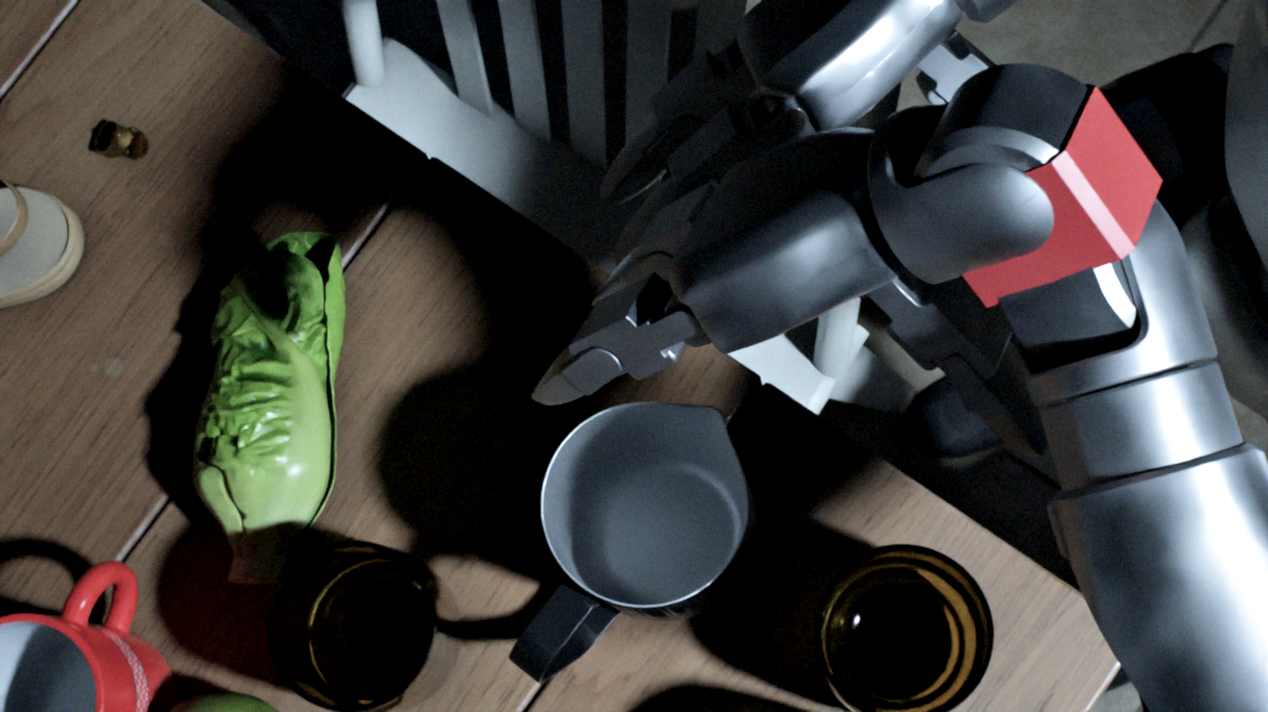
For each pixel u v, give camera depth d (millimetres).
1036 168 548
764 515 882
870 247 592
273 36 1816
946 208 564
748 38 756
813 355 1243
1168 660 557
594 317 667
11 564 922
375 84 1323
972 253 572
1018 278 578
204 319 938
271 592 903
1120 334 572
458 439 909
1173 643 556
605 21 1777
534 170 1298
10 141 973
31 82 980
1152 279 566
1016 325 586
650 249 696
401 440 912
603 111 1214
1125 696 1583
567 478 828
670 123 783
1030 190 550
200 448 880
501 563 892
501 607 888
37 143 971
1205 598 552
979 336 624
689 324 630
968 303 627
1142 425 561
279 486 861
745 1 985
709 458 879
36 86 979
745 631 871
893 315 627
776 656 867
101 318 945
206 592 907
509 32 1189
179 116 965
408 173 943
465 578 893
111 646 839
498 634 885
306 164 950
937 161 562
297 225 943
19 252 937
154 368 936
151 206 956
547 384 686
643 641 876
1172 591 555
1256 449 571
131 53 976
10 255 937
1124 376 562
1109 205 552
